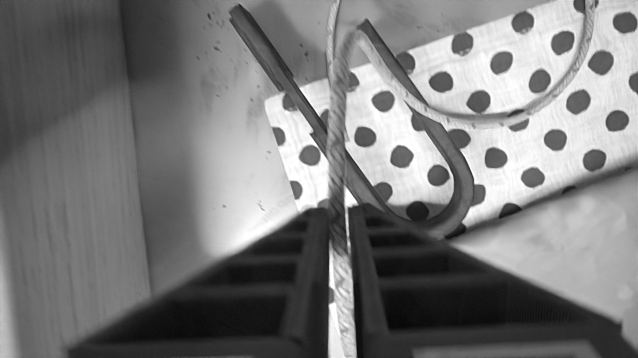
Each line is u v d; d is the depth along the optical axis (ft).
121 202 0.796
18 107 0.578
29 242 0.584
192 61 0.832
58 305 0.630
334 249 0.343
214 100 0.834
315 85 0.808
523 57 0.763
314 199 0.829
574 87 0.759
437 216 0.787
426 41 0.781
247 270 0.243
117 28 0.812
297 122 0.818
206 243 0.864
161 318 0.199
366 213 0.325
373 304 0.180
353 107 0.804
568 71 0.757
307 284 0.205
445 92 0.783
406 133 0.798
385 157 0.806
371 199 0.743
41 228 0.606
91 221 0.711
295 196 0.832
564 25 0.751
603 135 0.761
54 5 0.653
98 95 0.746
